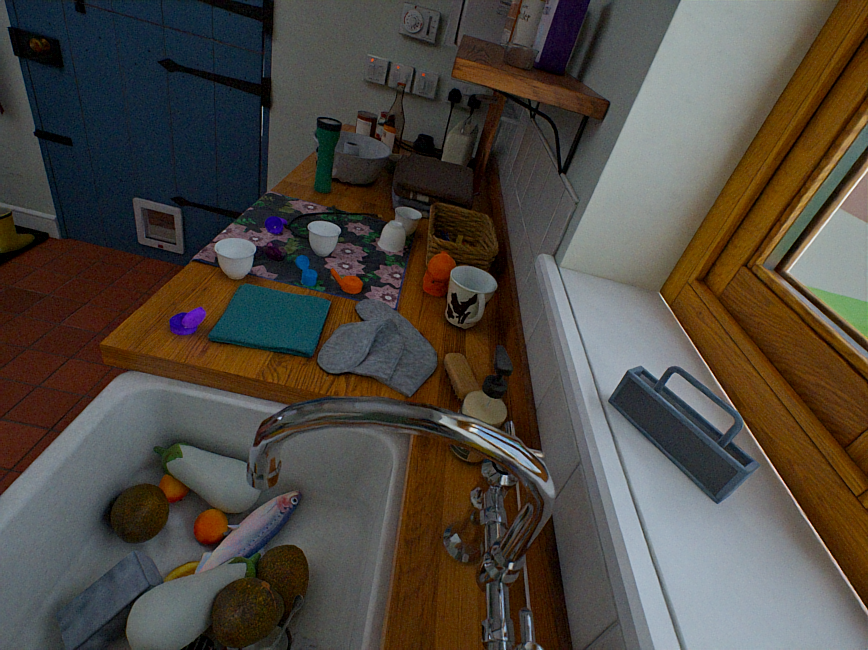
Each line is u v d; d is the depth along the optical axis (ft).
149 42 5.889
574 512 1.560
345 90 6.050
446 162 4.900
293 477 2.522
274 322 2.540
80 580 2.032
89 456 1.983
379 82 5.867
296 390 2.242
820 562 1.245
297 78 6.008
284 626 1.948
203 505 2.433
